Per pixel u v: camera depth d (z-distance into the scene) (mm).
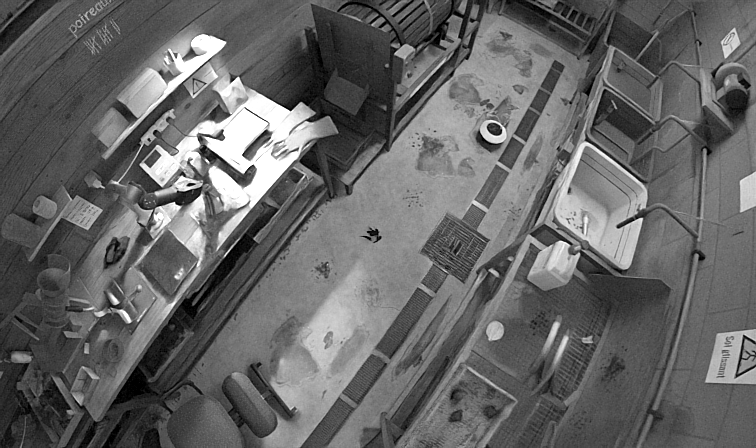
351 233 2426
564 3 3096
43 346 1197
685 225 1052
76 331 1259
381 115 2812
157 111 1418
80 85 960
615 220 1820
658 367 954
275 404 1991
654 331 1028
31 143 876
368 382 2185
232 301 2039
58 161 1036
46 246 1151
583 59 3246
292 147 1643
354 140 2496
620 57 2133
